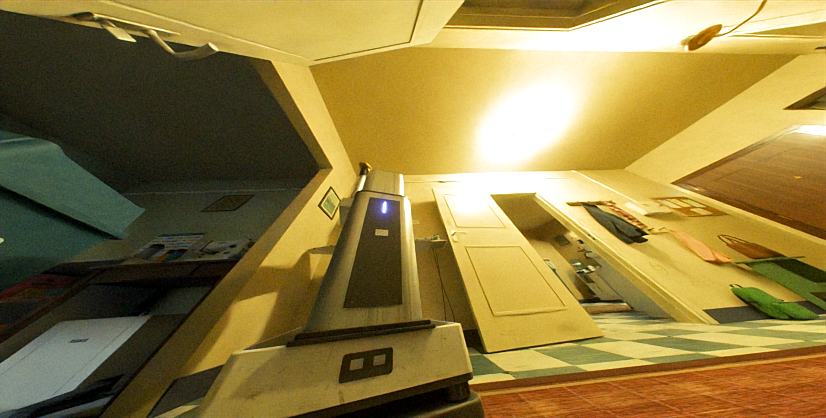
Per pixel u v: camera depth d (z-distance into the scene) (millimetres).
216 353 667
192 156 2272
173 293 1243
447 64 1577
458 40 1230
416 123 2070
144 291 1187
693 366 548
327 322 320
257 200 2236
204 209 2044
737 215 2032
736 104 2037
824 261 1502
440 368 316
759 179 1935
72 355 740
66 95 1592
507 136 2325
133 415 487
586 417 363
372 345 313
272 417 223
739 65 1746
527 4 863
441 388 317
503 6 863
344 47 752
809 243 1674
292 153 2336
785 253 1572
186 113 1799
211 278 1058
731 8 697
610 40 1202
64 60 1386
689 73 1781
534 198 2489
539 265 1363
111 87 1562
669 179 2593
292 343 276
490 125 2160
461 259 1293
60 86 1531
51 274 1176
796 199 1759
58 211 436
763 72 1821
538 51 1538
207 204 2156
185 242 1639
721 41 1209
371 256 462
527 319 1000
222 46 506
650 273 1385
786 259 1366
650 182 2714
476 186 2576
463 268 1228
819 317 1006
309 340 285
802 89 1700
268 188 2492
